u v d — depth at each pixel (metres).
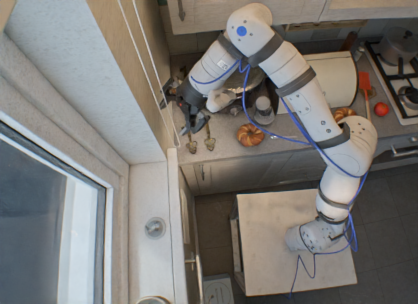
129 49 0.511
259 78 1.009
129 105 0.533
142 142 0.706
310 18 0.805
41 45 0.361
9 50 0.332
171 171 0.836
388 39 1.146
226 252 1.681
